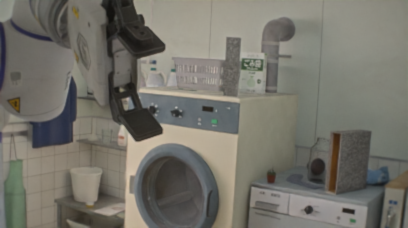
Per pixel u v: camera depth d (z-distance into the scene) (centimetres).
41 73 71.6
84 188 454.4
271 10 387.8
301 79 378.1
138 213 346.2
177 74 366.5
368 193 294.1
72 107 453.4
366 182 304.4
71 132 458.0
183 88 362.2
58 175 466.3
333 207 284.1
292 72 381.7
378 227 300.8
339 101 363.2
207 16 418.7
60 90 75.3
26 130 431.8
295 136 368.5
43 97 73.8
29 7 65.2
